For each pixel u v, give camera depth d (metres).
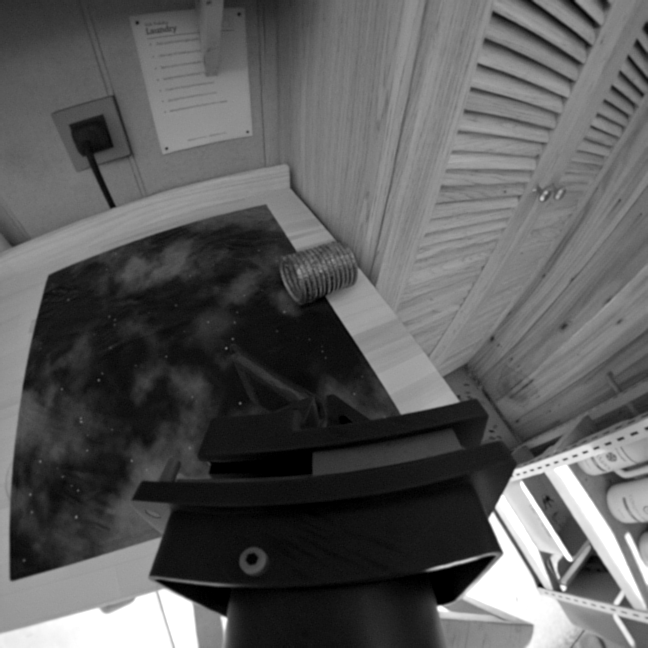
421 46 0.183
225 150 0.548
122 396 0.273
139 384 0.285
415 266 0.445
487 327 1.016
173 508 0.060
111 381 0.283
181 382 0.292
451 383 1.328
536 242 0.632
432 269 0.481
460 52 0.186
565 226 0.635
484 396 1.287
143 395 0.277
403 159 0.274
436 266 0.483
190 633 0.633
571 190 0.496
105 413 0.258
